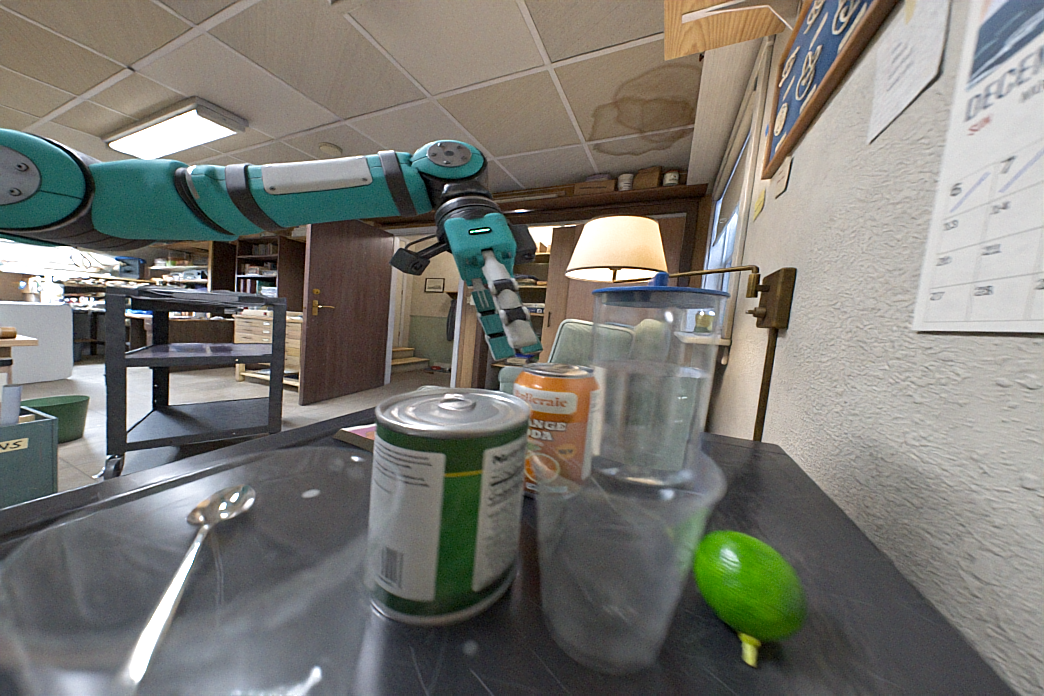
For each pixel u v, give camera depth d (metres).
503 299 0.233
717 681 0.117
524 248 0.279
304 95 1.594
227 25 1.218
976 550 0.184
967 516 0.191
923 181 0.261
